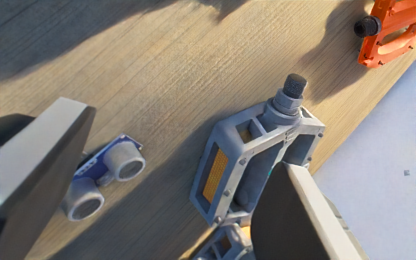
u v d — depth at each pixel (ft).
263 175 0.800
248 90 0.741
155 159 0.619
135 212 0.646
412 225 1.311
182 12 0.507
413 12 1.075
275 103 0.755
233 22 0.603
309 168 1.275
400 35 1.214
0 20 0.326
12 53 0.348
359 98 1.286
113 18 0.423
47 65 0.384
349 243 0.197
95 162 0.492
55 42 0.378
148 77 0.516
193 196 0.735
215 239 0.931
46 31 0.365
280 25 0.711
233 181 0.675
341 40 0.946
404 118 1.551
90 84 0.442
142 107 0.536
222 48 0.615
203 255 0.914
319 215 0.215
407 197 1.371
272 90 0.814
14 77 0.361
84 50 0.412
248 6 0.612
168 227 0.763
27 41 0.354
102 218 0.582
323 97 1.047
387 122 1.551
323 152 1.298
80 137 0.187
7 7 0.325
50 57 0.382
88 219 0.556
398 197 1.375
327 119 1.160
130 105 0.514
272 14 0.674
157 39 0.495
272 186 0.269
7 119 0.171
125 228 0.645
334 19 0.862
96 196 0.483
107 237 0.617
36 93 0.389
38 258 0.515
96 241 0.598
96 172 0.509
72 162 0.191
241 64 0.679
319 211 0.220
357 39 1.018
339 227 0.211
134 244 0.694
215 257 0.966
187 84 0.591
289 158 0.923
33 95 0.387
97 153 0.506
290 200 0.236
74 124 0.176
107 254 0.641
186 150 0.678
